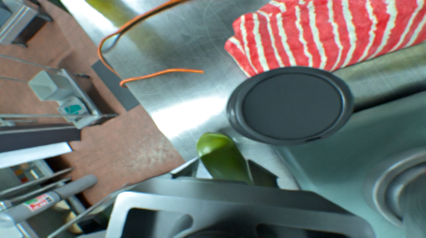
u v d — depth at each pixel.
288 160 0.122
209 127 0.170
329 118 0.050
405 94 0.124
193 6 0.149
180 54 0.161
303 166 0.117
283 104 0.054
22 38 1.336
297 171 0.122
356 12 0.101
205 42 0.153
